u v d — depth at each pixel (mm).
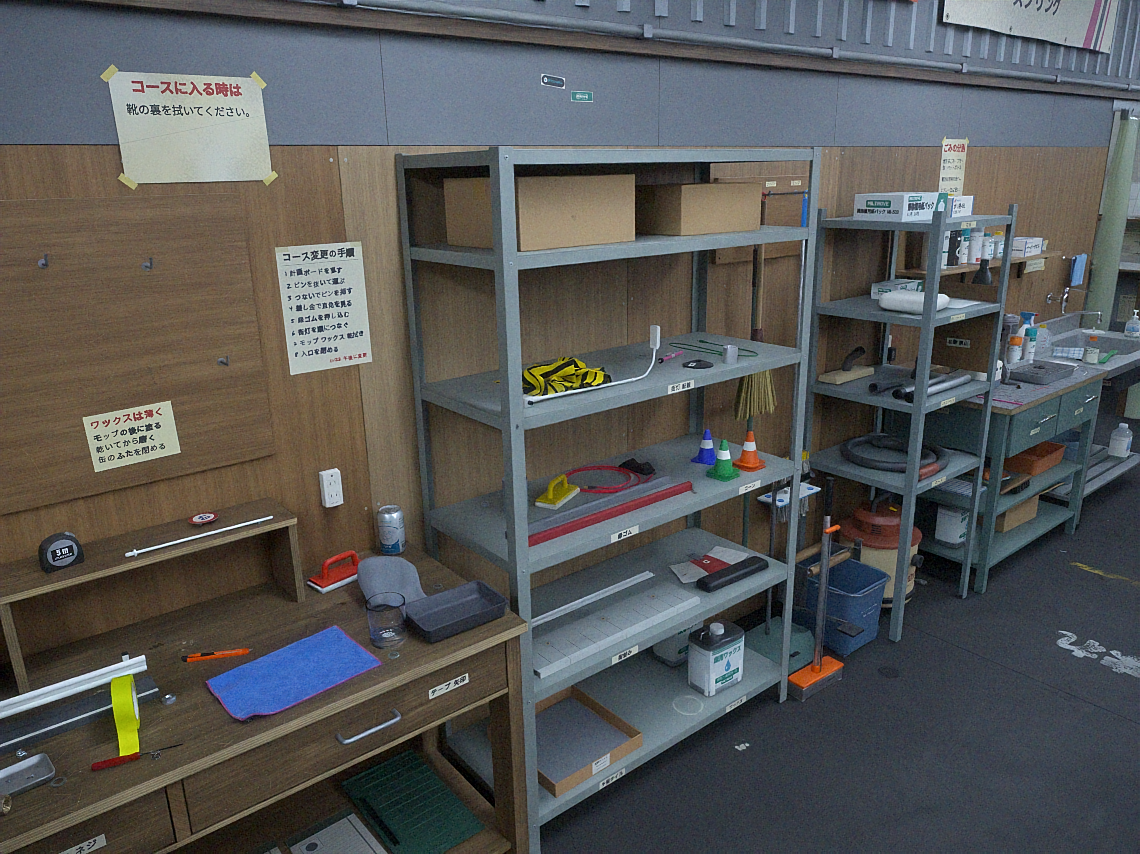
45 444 1662
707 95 2612
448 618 1837
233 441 1896
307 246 1918
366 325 2052
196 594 1934
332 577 1999
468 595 1921
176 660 1705
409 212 2058
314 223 1920
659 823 2308
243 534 1795
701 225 2202
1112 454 4578
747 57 2645
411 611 1837
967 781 2439
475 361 2281
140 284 1707
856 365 3401
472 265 1836
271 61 1786
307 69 1837
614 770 2344
